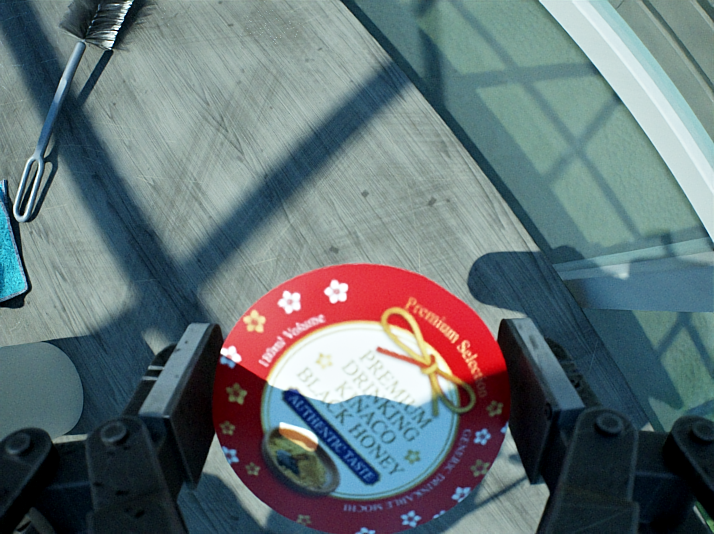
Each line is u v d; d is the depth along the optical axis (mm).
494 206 416
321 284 99
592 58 237
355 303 99
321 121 420
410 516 104
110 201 412
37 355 357
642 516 69
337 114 421
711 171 212
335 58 425
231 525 391
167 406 80
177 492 80
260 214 413
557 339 408
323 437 102
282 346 100
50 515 64
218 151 417
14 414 290
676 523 67
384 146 419
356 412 102
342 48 426
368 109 422
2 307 403
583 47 237
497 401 101
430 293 99
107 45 425
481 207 416
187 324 405
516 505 395
